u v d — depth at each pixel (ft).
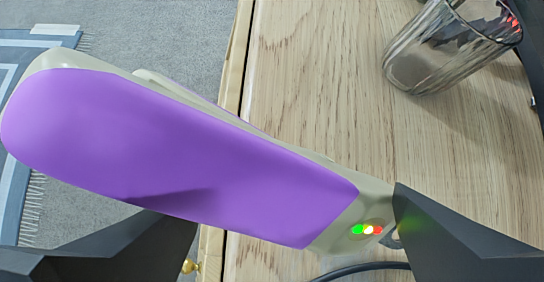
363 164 0.793
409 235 0.340
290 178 0.305
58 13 2.887
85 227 2.260
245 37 1.540
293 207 0.323
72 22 2.874
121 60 2.813
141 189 0.250
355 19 0.972
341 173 0.415
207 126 0.258
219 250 1.174
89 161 0.224
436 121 0.883
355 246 0.438
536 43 0.756
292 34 0.903
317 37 0.915
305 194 0.320
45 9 2.880
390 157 0.814
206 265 1.145
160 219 0.308
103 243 0.256
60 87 0.199
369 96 0.870
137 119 0.225
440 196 0.799
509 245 0.226
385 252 0.721
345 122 0.827
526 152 0.915
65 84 0.200
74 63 0.217
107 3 3.023
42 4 2.897
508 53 1.080
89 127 0.213
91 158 0.224
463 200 0.808
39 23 2.809
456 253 0.248
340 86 0.864
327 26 0.938
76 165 0.222
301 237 0.349
